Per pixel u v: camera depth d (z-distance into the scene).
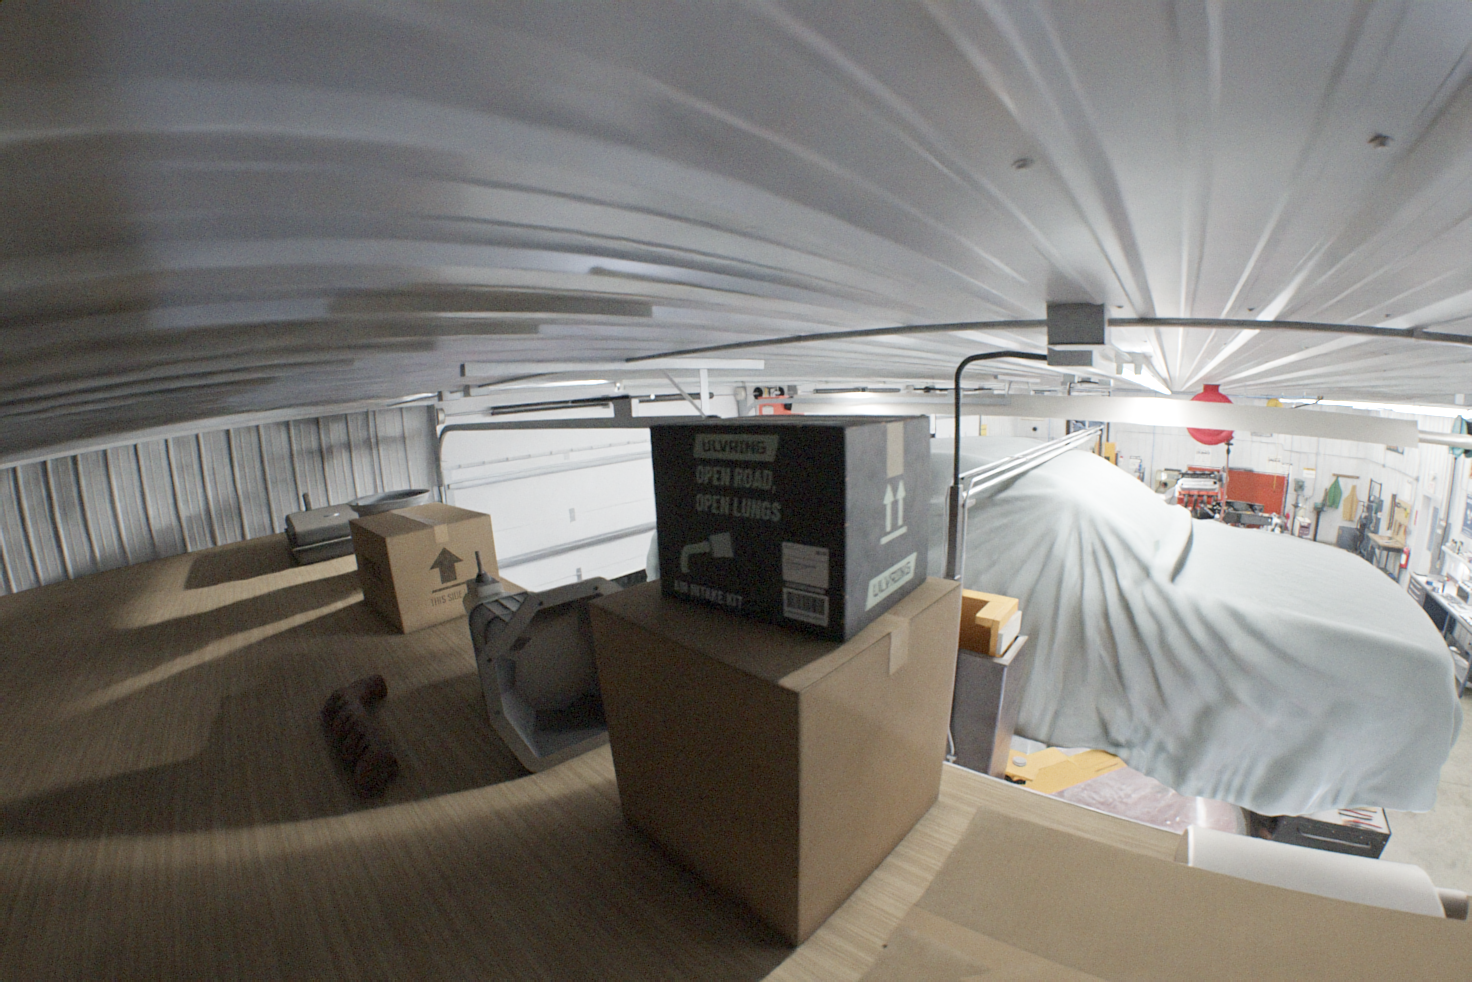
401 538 1.651
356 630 1.699
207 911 0.538
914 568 0.781
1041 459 2.550
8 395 0.433
